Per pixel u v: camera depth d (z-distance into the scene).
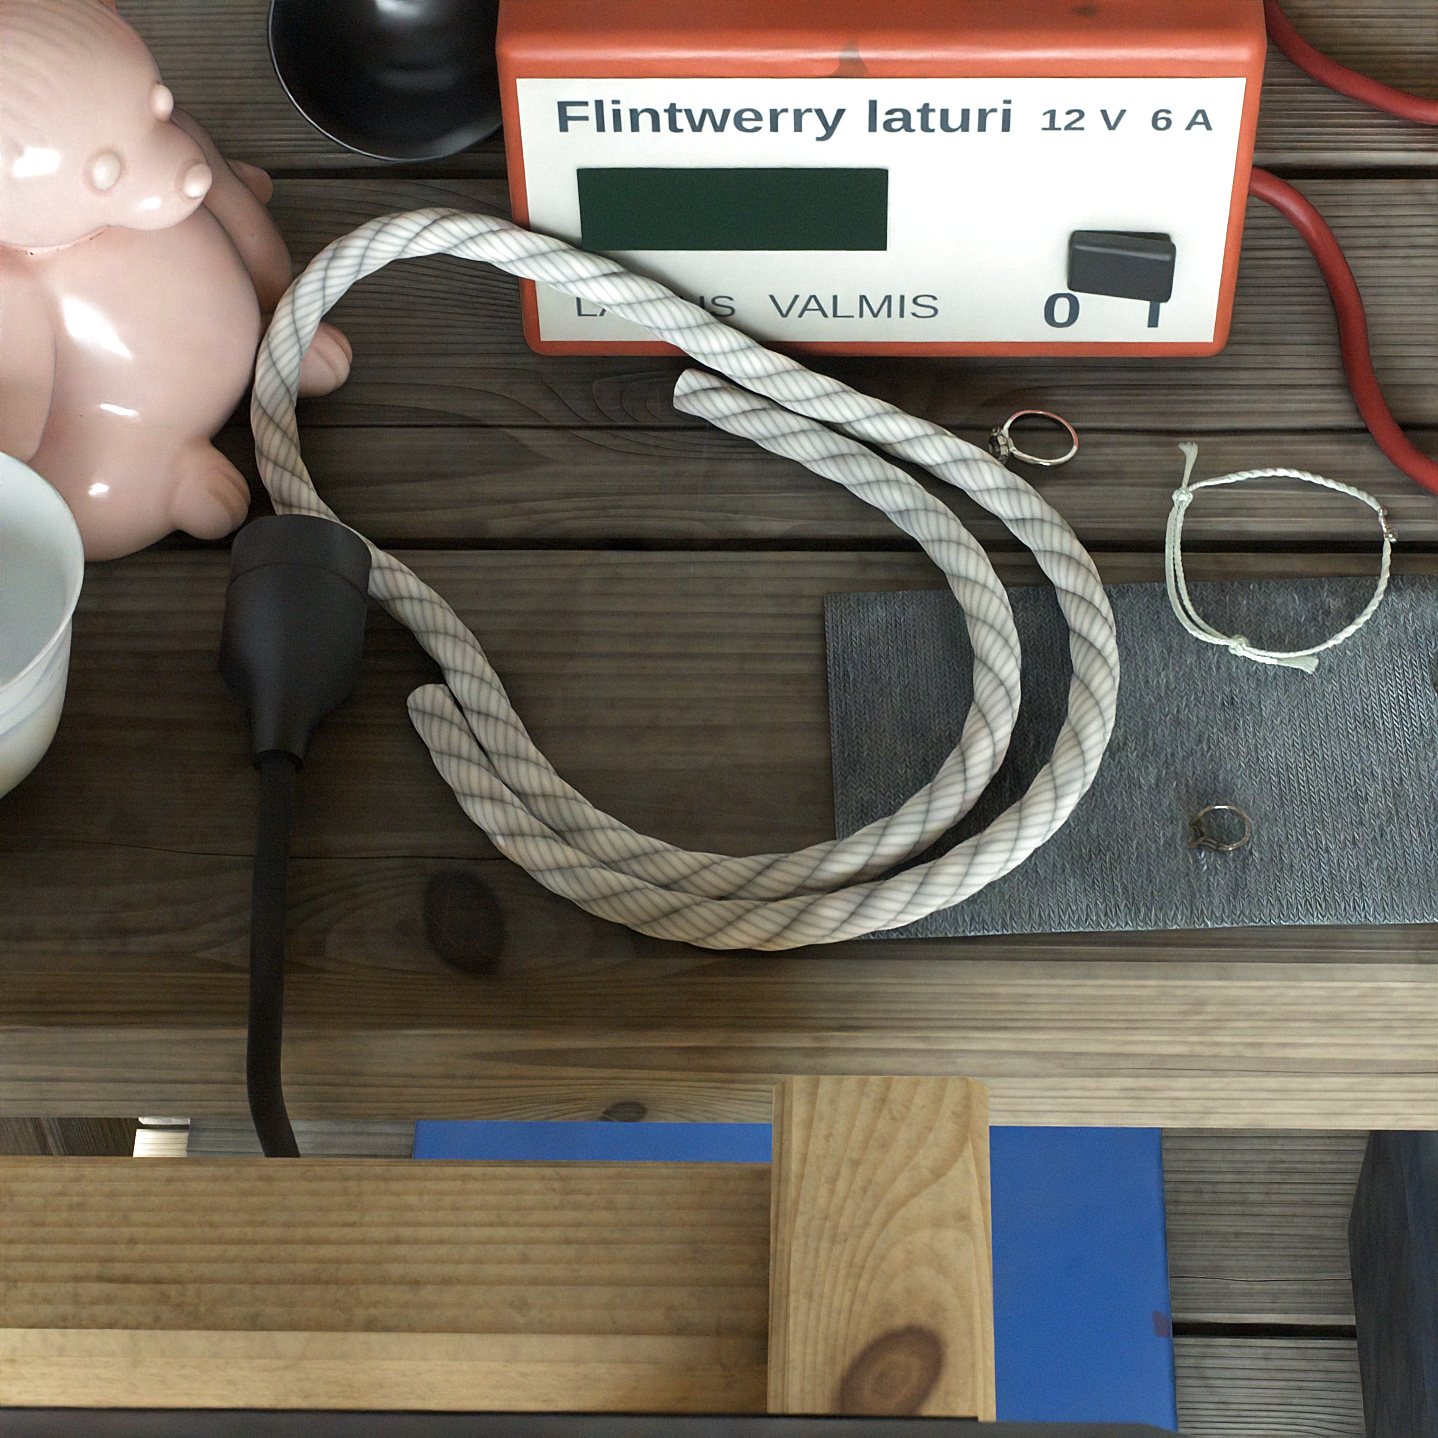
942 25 0.840
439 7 1.000
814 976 0.828
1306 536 0.902
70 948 0.834
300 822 0.854
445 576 0.898
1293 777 0.852
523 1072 0.919
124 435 0.885
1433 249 0.956
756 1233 0.718
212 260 0.891
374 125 0.984
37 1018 0.851
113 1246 0.720
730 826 0.850
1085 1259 1.451
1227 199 0.874
